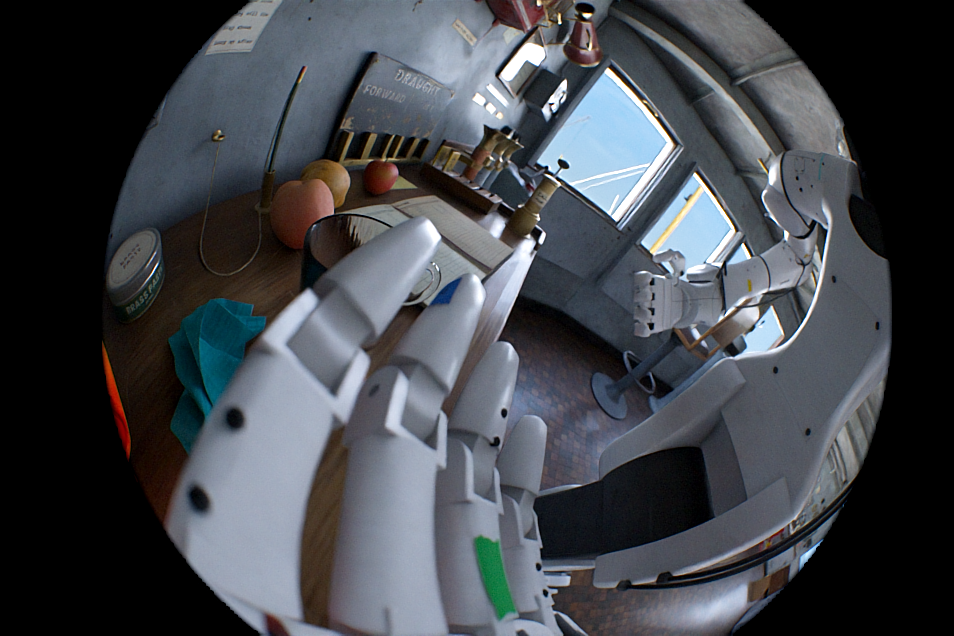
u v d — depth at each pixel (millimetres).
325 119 277
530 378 1713
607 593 695
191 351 78
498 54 500
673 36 493
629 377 1904
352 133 329
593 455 1481
